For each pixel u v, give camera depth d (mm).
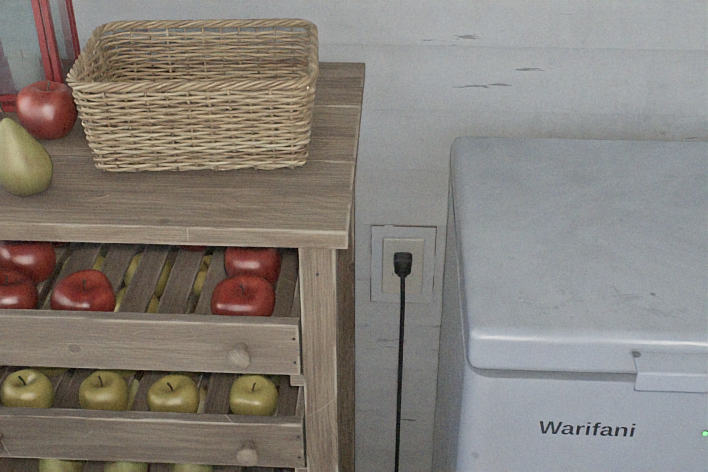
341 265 1503
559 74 1389
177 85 989
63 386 1513
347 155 1104
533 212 1167
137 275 1241
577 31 1348
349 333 1578
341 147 1122
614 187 1221
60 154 1107
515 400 1015
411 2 1341
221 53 1175
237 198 1018
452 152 1336
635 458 1053
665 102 1401
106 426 1145
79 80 996
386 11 1348
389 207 1525
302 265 1002
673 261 1073
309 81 1003
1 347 1084
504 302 1006
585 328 968
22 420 1146
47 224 973
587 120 1430
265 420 1135
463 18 1348
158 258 1276
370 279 1601
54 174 1064
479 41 1362
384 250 1559
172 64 1263
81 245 1304
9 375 1222
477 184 1228
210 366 1084
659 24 1338
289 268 1255
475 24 1351
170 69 1181
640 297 1014
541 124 1436
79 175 1062
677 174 1251
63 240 982
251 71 1188
